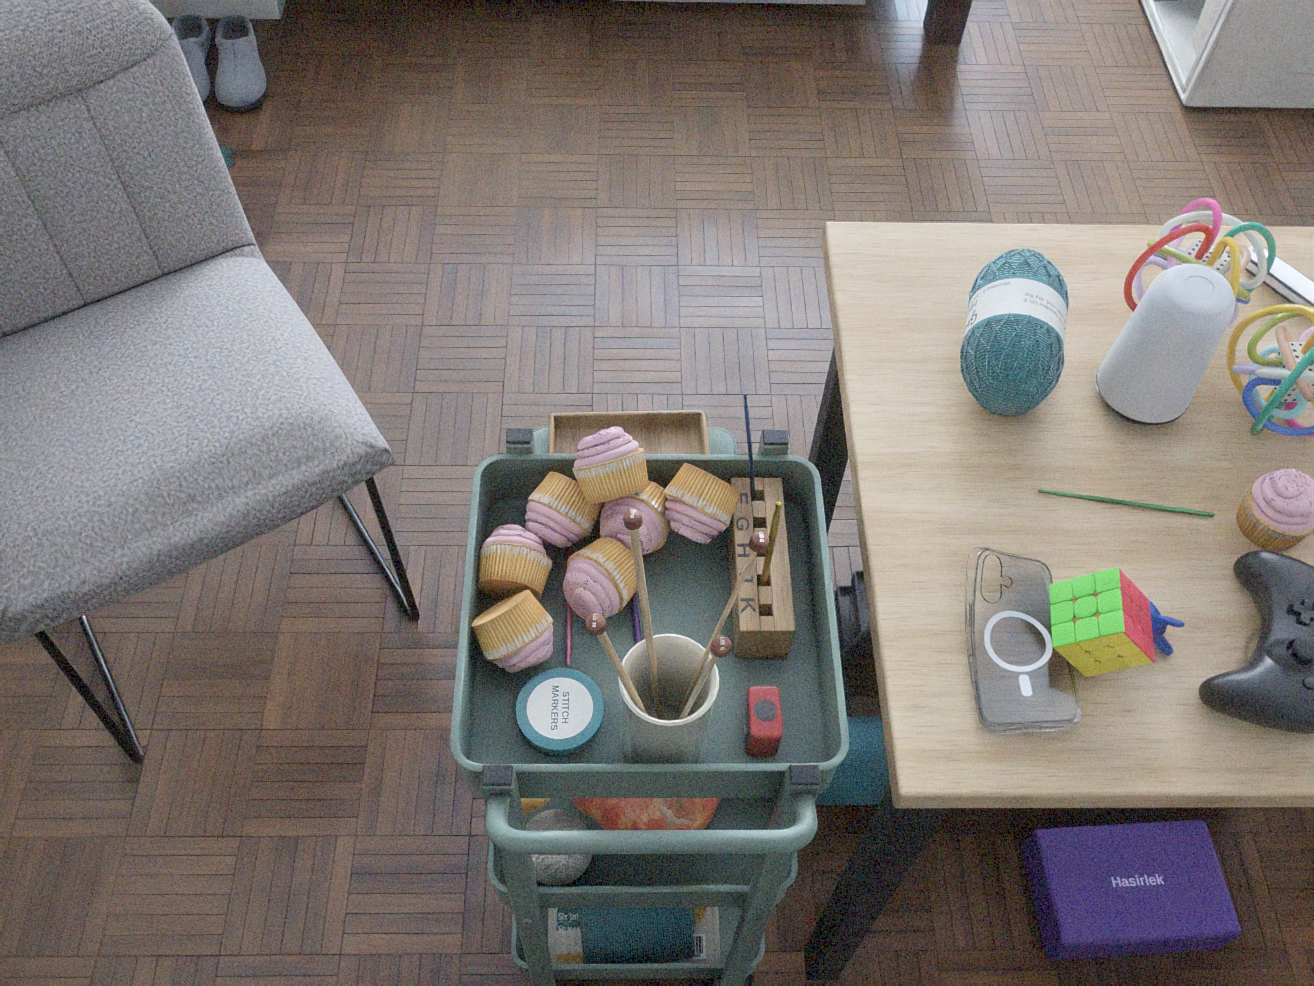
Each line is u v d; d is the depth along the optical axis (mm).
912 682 943
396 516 1895
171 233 1509
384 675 1740
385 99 2466
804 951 1534
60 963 1507
